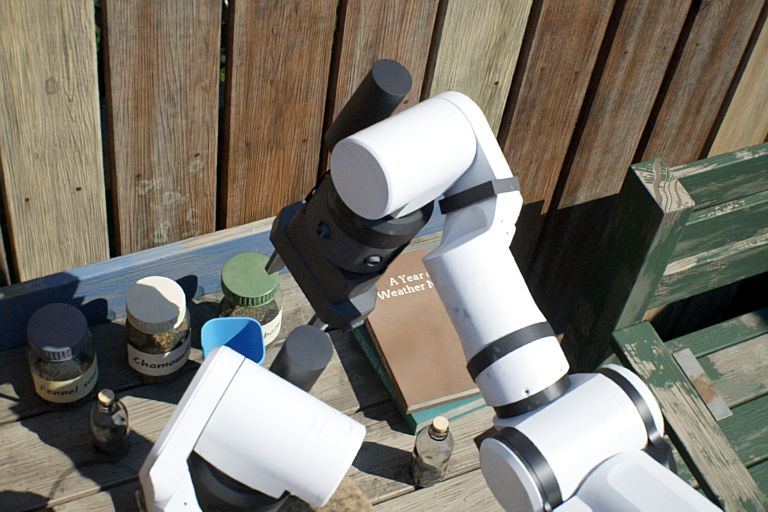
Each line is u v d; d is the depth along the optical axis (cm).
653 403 93.9
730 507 150.2
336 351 139.1
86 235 131.7
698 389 184.2
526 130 151.0
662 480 89.2
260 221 138.1
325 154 138.7
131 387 133.5
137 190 129.8
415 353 134.8
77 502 123.3
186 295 140.2
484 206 96.8
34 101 114.2
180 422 81.0
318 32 123.1
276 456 82.2
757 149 159.4
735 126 171.0
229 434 82.2
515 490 91.9
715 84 160.6
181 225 137.2
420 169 92.1
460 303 94.7
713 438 156.5
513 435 92.0
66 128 118.7
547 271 179.4
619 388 94.1
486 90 141.8
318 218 101.4
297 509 121.1
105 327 137.4
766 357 189.9
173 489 79.8
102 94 269.8
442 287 95.3
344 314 107.6
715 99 163.4
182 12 113.9
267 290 129.6
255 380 83.1
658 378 161.6
